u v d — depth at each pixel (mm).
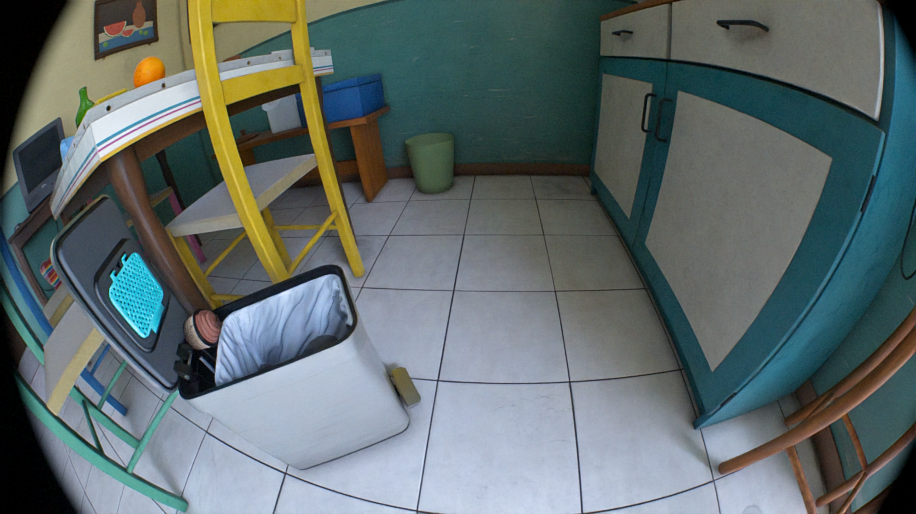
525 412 576
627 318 767
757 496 266
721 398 385
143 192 259
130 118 188
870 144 91
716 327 441
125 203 228
